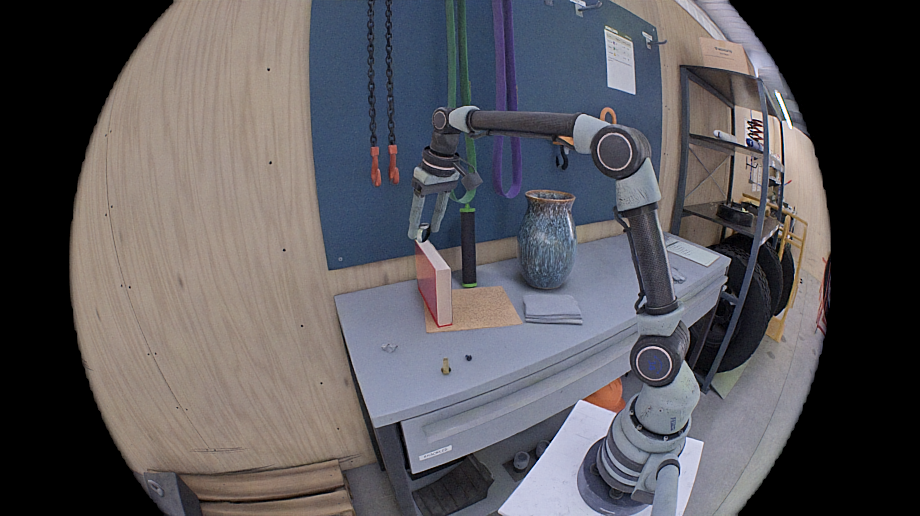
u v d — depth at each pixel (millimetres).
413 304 896
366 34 719
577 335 733
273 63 657
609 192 1305
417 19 754
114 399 631
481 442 686
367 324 805
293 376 991
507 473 1078
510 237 1171
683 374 344
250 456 1012
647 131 1300
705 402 1402
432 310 813
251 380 926
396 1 707
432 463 643
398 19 734
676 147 1476
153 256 662
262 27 597
